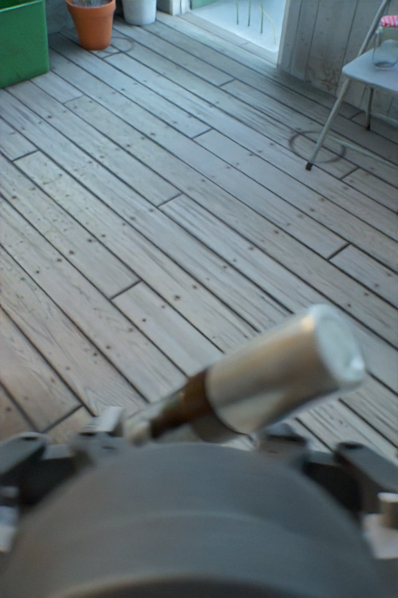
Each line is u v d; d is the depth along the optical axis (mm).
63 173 2170
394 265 1878
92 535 67
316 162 2279
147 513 69
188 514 68
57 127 2396
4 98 2548
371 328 1687
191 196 2099
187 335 1647
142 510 70
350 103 2605
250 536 64
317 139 2397
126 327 1660
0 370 1542
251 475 84
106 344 1615
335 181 2193
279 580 56
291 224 2007
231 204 2074
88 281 1783
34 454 164
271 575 56
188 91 2647
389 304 1755
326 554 66
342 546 73
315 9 2491
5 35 2446
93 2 2825
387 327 1692
